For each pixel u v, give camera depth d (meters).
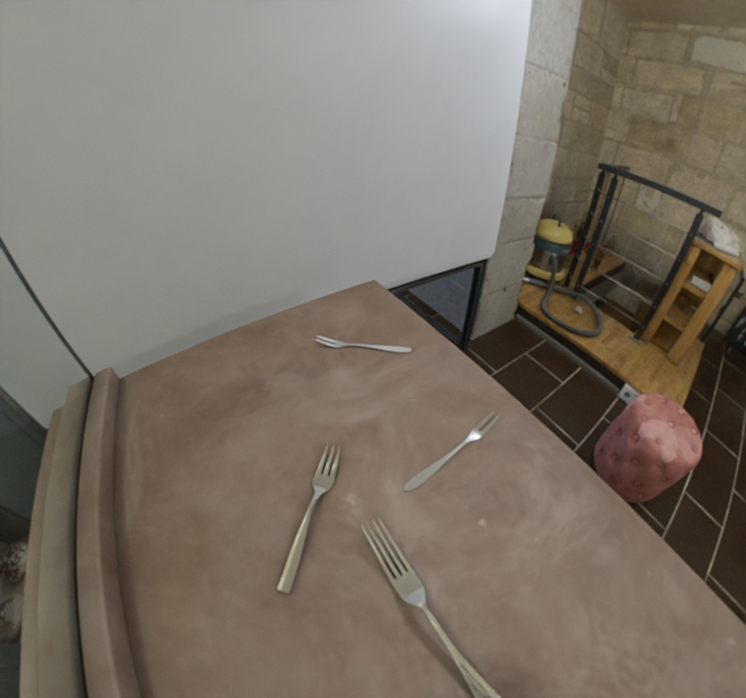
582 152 2.288
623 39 1.570
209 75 0.342
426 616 0.185
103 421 0.285
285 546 0.234
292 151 0.516
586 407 1.440
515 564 0.220
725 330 1.977
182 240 0.495
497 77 0.623
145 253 0.462
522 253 1.611
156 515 0.238
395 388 0.373
